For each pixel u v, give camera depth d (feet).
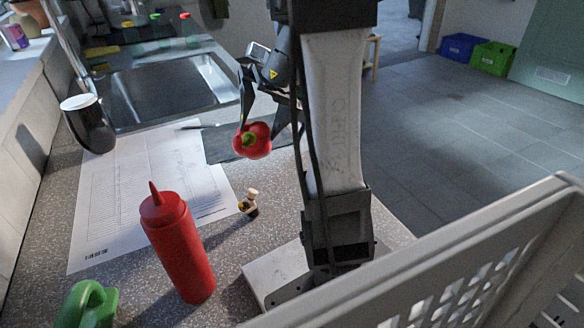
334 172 1.021
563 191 0.738
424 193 6.131
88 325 1.257
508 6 10.298
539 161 6.701
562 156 6.789
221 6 7.805
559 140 7.262
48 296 1.507
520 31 10.203
